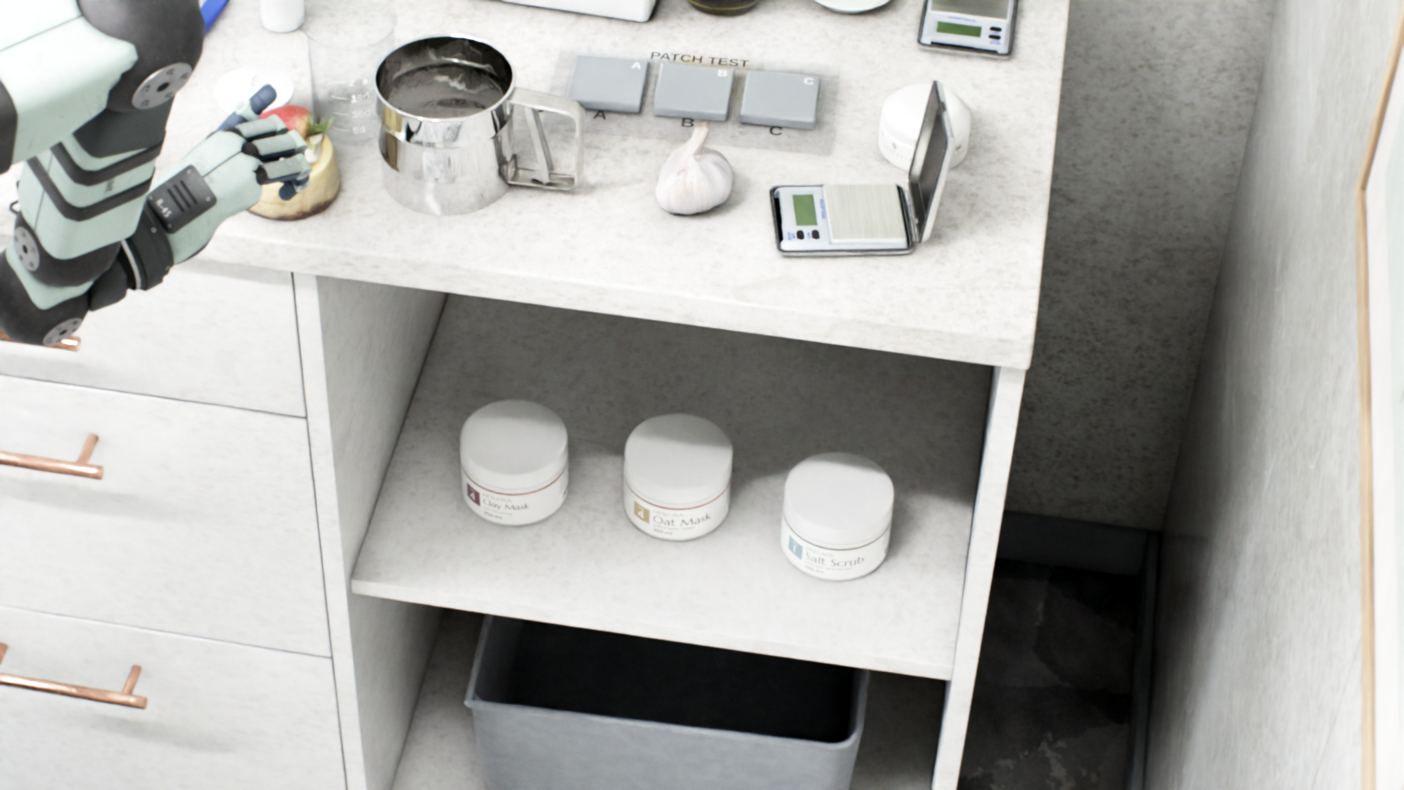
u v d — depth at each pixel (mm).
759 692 2667
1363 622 1341
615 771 2496
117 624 2352
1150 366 2744
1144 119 2526
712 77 2086
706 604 2258
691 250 1965
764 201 2006
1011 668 2855
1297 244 2007
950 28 2149
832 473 2279
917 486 2361
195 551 2258
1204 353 2674
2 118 1422
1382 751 1252
